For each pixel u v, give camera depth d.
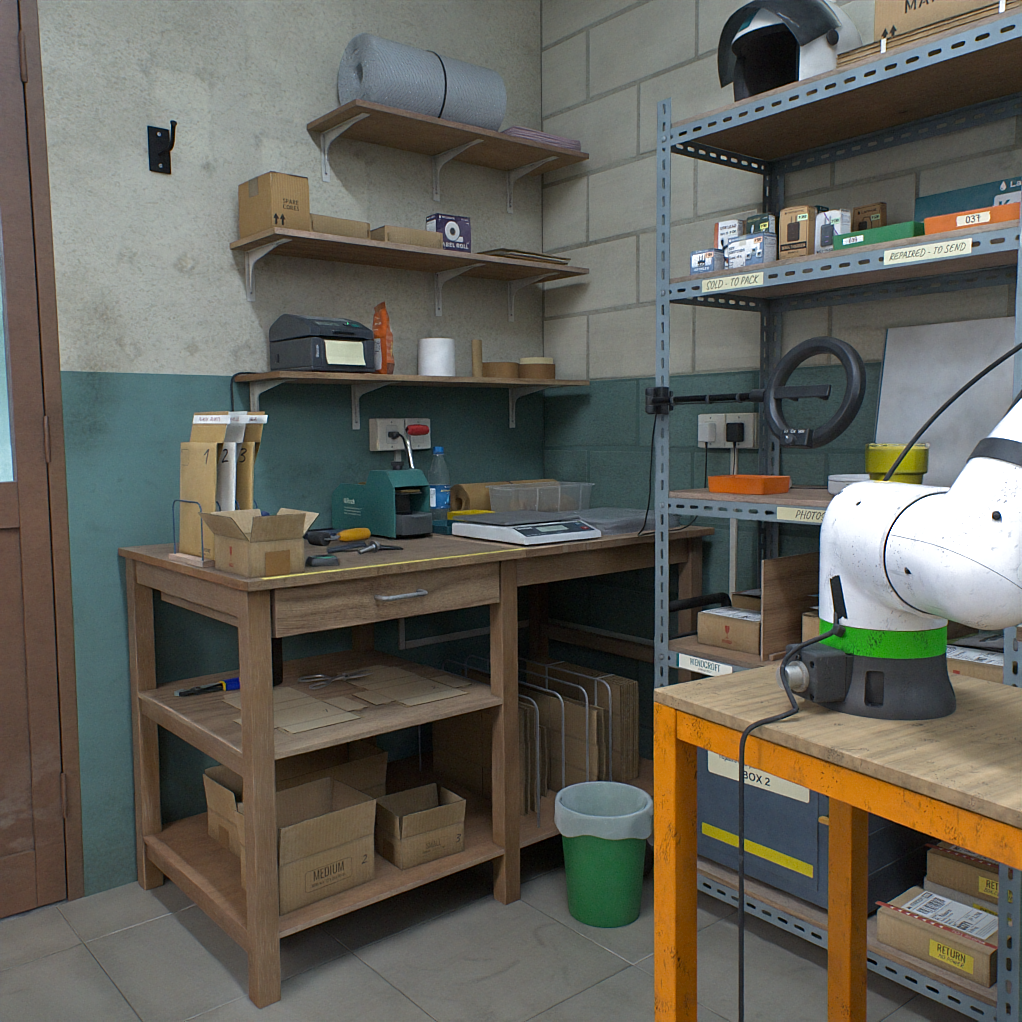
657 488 2.149
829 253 1.794
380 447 2.630
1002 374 1.944
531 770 2.372
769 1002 1.815
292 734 1.907
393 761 2.742
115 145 2.199
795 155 2.273
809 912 1.940
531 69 2.941
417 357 2.742
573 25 2.848
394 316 2.686
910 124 2.058
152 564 2.074
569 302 2.932
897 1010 1.791
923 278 2.059
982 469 0.913
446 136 2.552
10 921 2.155
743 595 2.258
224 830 2.190
